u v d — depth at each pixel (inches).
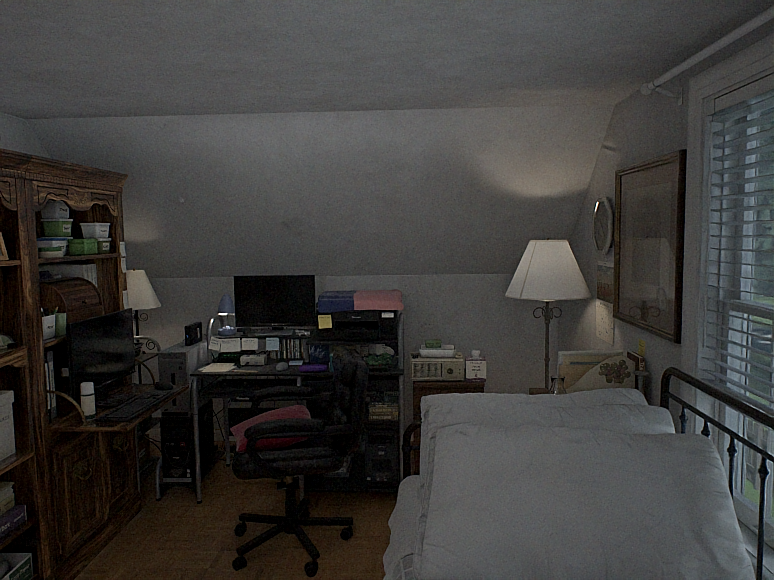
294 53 83.16
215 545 116.12
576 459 66.68
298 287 144.73
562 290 124.10
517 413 80.57
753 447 68.66
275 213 148.66
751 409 68.89
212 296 172.01
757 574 68.29
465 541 62.21
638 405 81.72
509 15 69.86
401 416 130.48
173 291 172.38
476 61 88.47
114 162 135.45
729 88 77.23
